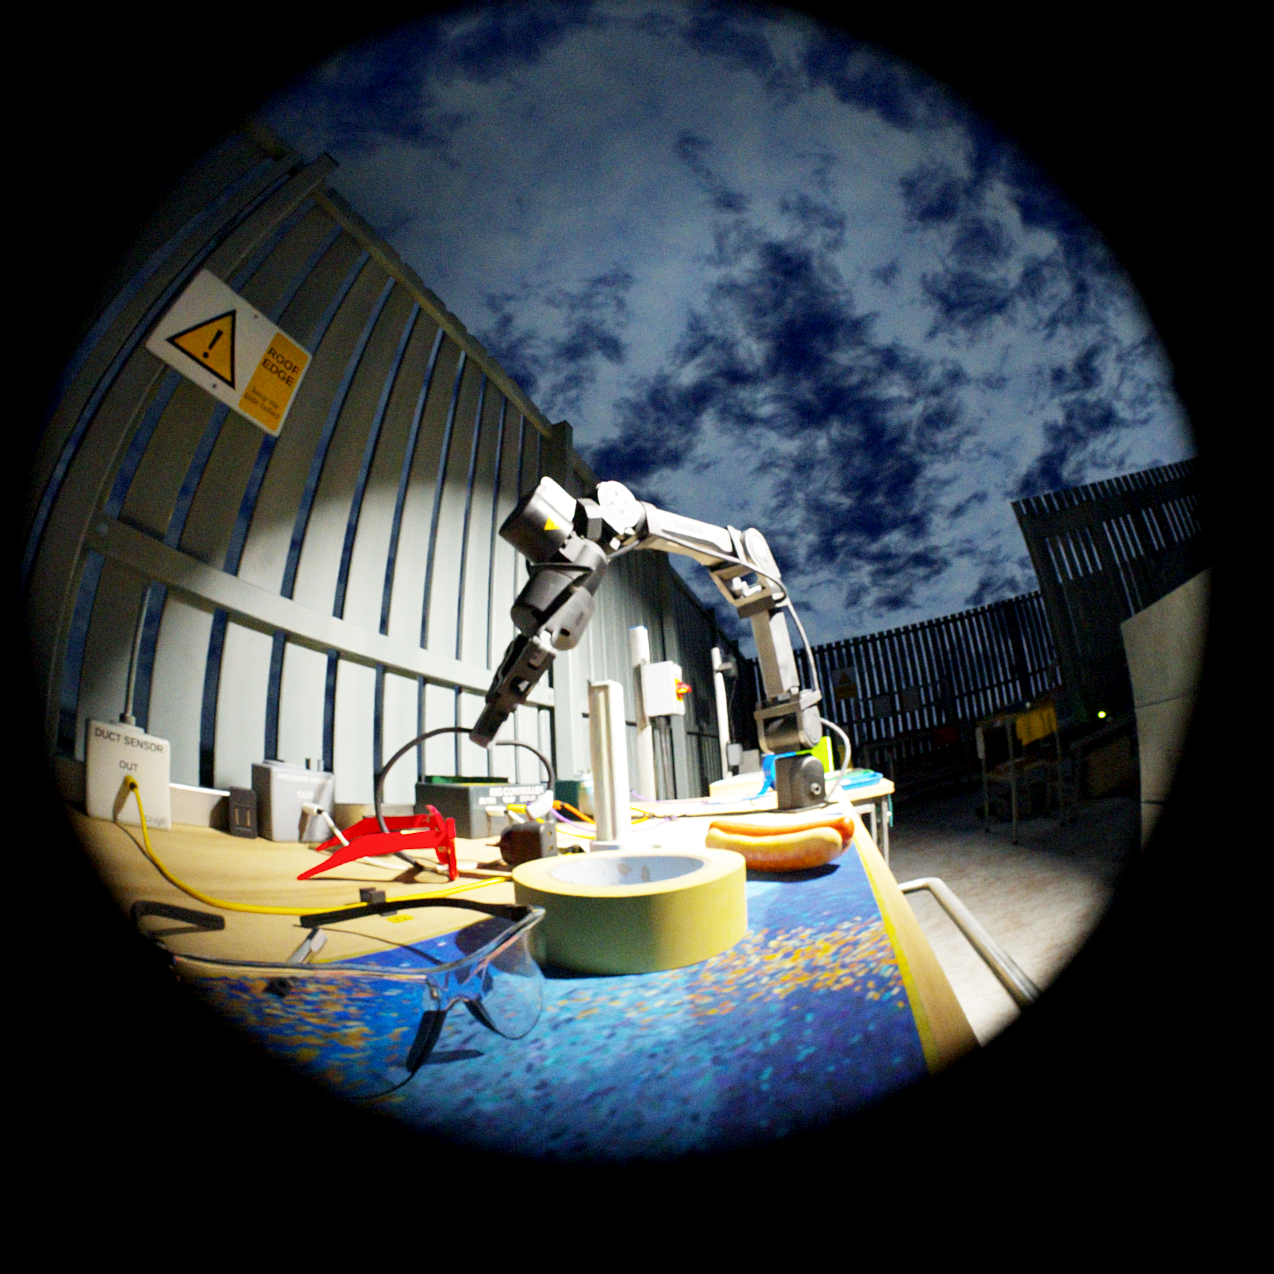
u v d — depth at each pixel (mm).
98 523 343
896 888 186
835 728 651
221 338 495
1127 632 827
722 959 150
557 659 1440
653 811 904
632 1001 119
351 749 738
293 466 733
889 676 5304
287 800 360
